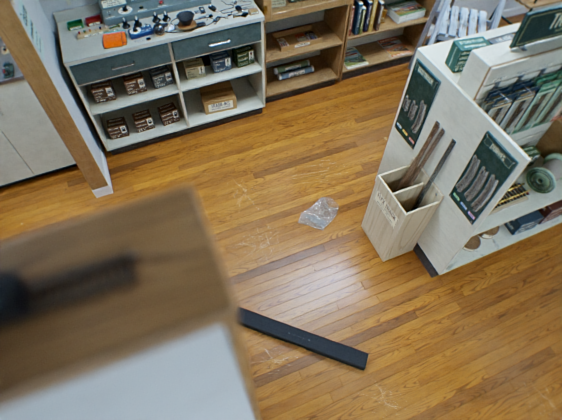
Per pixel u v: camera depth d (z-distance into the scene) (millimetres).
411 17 3449
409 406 2172
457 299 2516
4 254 312
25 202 2927
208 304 290
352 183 3027
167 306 289
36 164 2887
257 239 2757
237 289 2554
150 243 318
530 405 2167
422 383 2238
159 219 331
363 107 3492
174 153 3193
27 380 260
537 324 2422
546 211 2587
